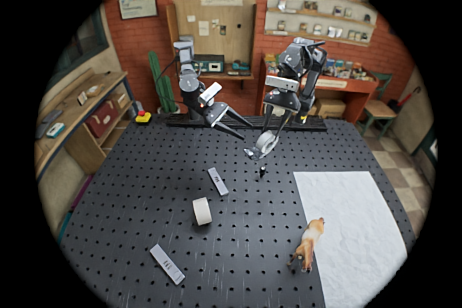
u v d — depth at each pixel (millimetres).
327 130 1069
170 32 1570
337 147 964
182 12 1657
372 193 754
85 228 608
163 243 596
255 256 577
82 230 601
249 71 1907
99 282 482
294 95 512
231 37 1851
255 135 1018
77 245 557
